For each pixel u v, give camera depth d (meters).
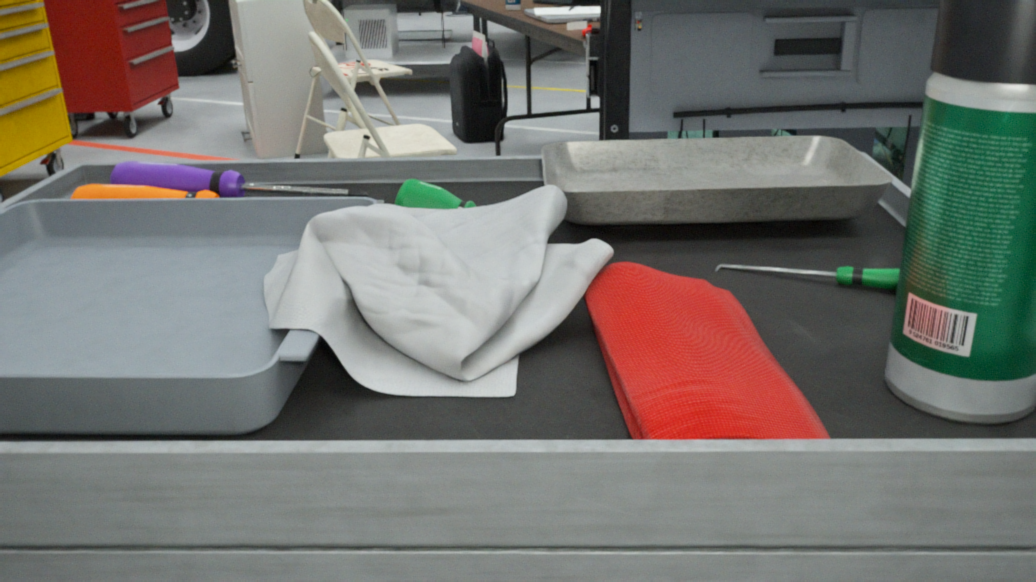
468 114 4.728
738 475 0.363
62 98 4.275
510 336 0.474
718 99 2.103
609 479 0.366
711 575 0.382
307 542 0.382
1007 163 0.362
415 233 0.496
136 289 0.566
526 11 3.643
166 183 0.728
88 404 0.402
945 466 0.359
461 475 0.367
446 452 0.364
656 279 0.491
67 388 0.398
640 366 0.418
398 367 0.468
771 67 2.074
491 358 0.461
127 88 4.937
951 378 0.402
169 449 0.368
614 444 0.364
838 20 2.005
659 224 0.662
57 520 0.382
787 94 2.097
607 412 0.424
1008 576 0.378
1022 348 0.392
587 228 0.665
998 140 0.361
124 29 4.872
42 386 0.399
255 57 4.418
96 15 4.796
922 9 2.020
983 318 0.387
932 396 0.410
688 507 0.370
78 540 0.386
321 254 0.465
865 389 0.438
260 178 0.795
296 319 0.437
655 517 0.372
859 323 0.506
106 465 0.371
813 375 0.452
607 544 0.379
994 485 0.361
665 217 0.629
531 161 0.782
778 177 0.728
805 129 2.127
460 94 4.717
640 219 0.630
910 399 0.420
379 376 0.456
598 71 2.092
